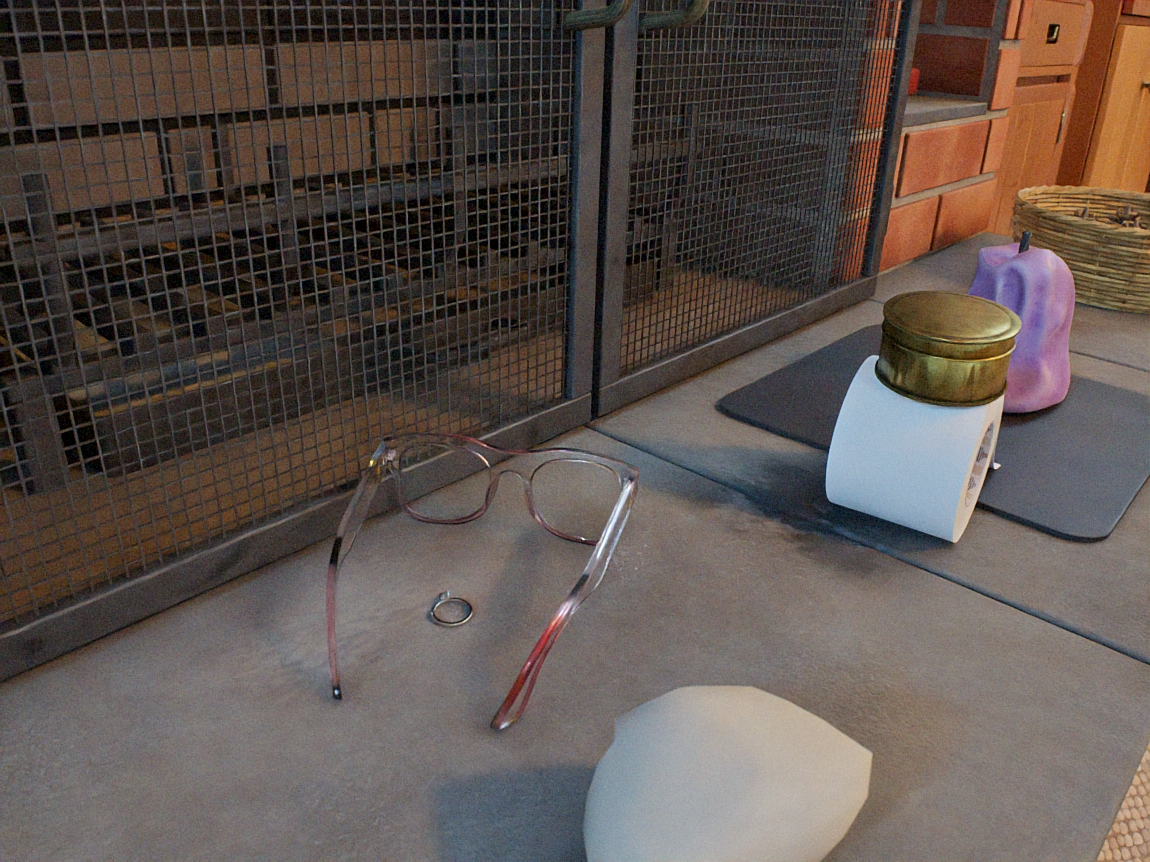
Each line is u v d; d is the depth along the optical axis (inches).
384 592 17.57
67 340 19.08
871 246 34.52
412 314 18.93
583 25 18.96
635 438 24.04
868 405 19.19
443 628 16.62
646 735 11.02
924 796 13.27
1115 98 74.71
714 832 9.92
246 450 22.80
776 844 10.00
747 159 36.78
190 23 33.53
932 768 13.78
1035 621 17.21
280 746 13.85
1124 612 17.50
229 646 15.95
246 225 15.51
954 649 16.41
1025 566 18.93
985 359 17.60
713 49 36.62
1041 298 24.63
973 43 42.71
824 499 21.34
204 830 12.37
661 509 20.73
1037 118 66.75
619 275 23.31
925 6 43.68
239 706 14.61
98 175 32.77
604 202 22.18
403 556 18.71
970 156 42.79
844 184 31.40
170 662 15.50
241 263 27.46
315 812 12.74
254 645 16.00
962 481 18.07
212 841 12.21
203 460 22.25
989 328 17.79
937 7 43.39
